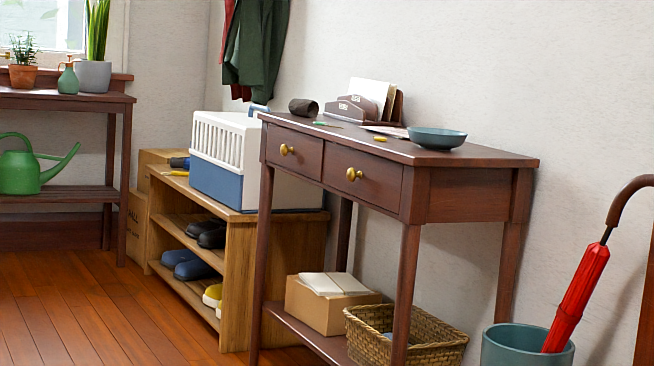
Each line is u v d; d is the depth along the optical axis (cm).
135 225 377.3
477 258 220.4
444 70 233.4
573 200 190.0
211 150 294.1
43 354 266.8
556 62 194.8
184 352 277.9
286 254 283.8
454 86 229.3
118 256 366.8
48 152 379.3
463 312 225.7
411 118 247.9
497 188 195.3
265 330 285.4
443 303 233.7
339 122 242.9
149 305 321.5
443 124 233.8
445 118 233.0
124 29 381.8
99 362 264.1
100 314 307.2
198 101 405.8
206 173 295.8
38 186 357.7
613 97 179.7
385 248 260.6
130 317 306.7
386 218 260.1
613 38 179.8
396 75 255.2
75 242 389.8
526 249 203.7
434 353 206.2
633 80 175.0
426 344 204.0
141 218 369.7
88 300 322.1
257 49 319.6
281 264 283.6
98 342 280.4
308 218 282.8
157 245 359.7
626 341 176.6
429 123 239.8
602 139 182.4
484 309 217.8
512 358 175.0
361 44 273.8
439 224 235.4
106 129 388.9
